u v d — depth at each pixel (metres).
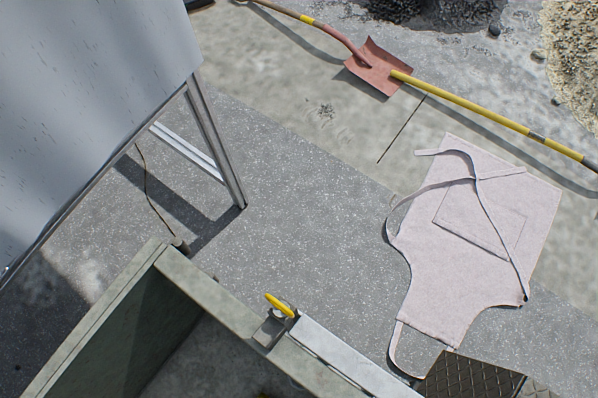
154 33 0.911
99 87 0.882
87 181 1.032
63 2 0.690
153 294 0.843
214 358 1.091
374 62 2.235
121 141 1.049
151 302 0.853
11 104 0.706
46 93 0.765
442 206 1.883
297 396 1.040
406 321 1.692
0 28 0.612
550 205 1.848
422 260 1.792
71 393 0.760
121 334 0.815
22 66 0.687
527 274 1.730
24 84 0.709
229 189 1.786
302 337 0.694
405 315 1.703
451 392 1.056
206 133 1.390
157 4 0.871
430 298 1.722
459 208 1.865
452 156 1.981
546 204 1.850
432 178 1.945
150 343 0.954
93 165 0.978
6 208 0.821
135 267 0.775
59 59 0.756
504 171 1.931
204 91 1.239
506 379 0.949
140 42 0.895
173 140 1.863
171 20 0.935
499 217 1.839
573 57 2.100
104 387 0.870
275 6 2.368
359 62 2.232
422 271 1.774
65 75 0.789
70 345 0.719
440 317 1.688
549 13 2.329
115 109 0.959
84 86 0.846
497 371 0.990
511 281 1.722
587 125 2.010
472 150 1.992
